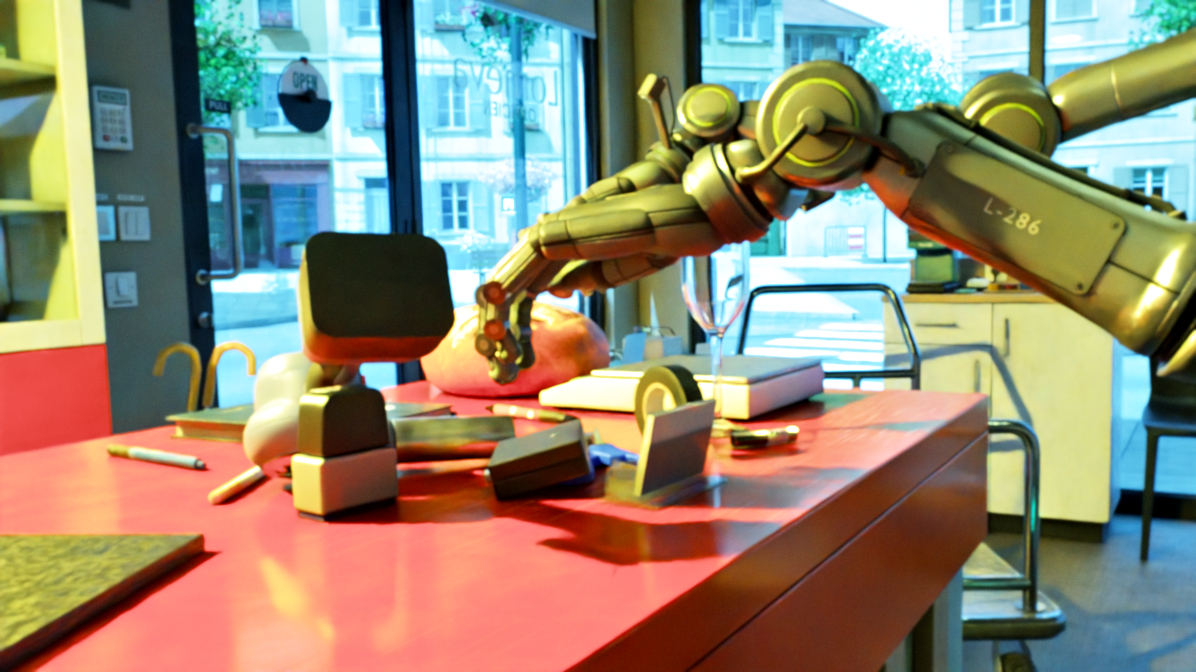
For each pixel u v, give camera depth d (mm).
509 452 740
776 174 627
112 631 477
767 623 608
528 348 761
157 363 2441
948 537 1011
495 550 593
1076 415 3713
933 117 602
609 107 4792
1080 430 3712
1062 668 2680
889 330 4004
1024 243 582
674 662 504
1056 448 3756
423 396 1253
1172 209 582
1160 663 2697
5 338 2023
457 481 777
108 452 909
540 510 683
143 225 2735
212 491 763
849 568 740
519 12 4205
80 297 2153
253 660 439
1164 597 3193
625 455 806
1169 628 2938
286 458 735
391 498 704
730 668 563
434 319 611
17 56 2226
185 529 656
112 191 2671
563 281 764
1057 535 3851
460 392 1224
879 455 836
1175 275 546
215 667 432
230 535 639
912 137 597
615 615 483
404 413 986
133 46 2710
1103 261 566
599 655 442
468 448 823
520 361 760
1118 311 568
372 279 606
